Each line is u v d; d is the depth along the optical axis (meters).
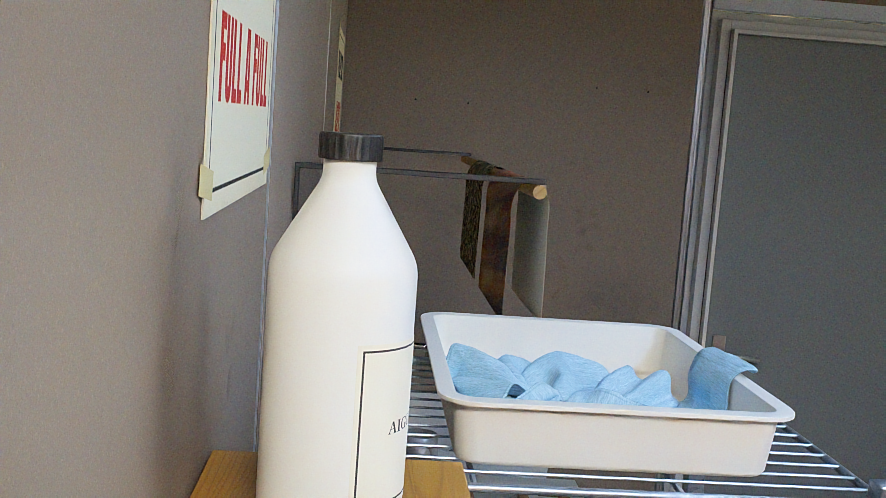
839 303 3.240
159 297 0.509
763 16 3.154
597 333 1.194
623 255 3.175
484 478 2.509
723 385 0.975
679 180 3.158
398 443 0.538
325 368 0.510
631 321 3.202
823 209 3.199
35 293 0.316
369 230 0.518
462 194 3.117
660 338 1.193
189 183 0.572
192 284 0.604
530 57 3.080
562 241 3.156
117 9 0.392
